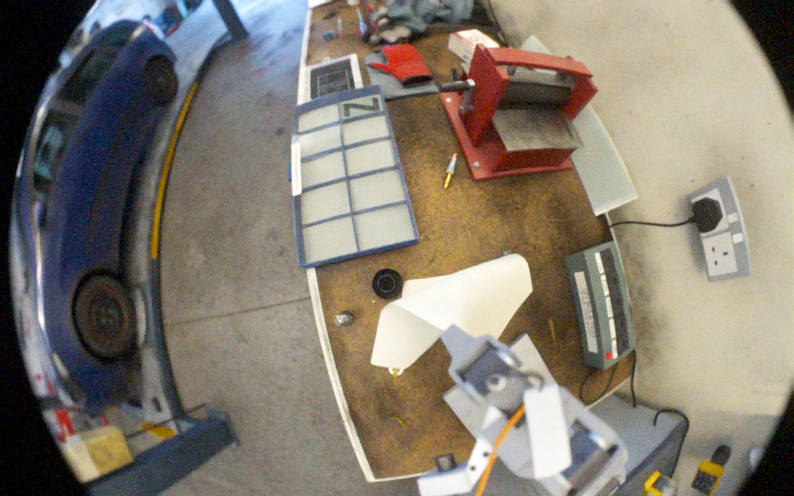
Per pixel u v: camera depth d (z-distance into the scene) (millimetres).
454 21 491
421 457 323
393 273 359
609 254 337
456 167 425
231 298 1160
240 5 2146
